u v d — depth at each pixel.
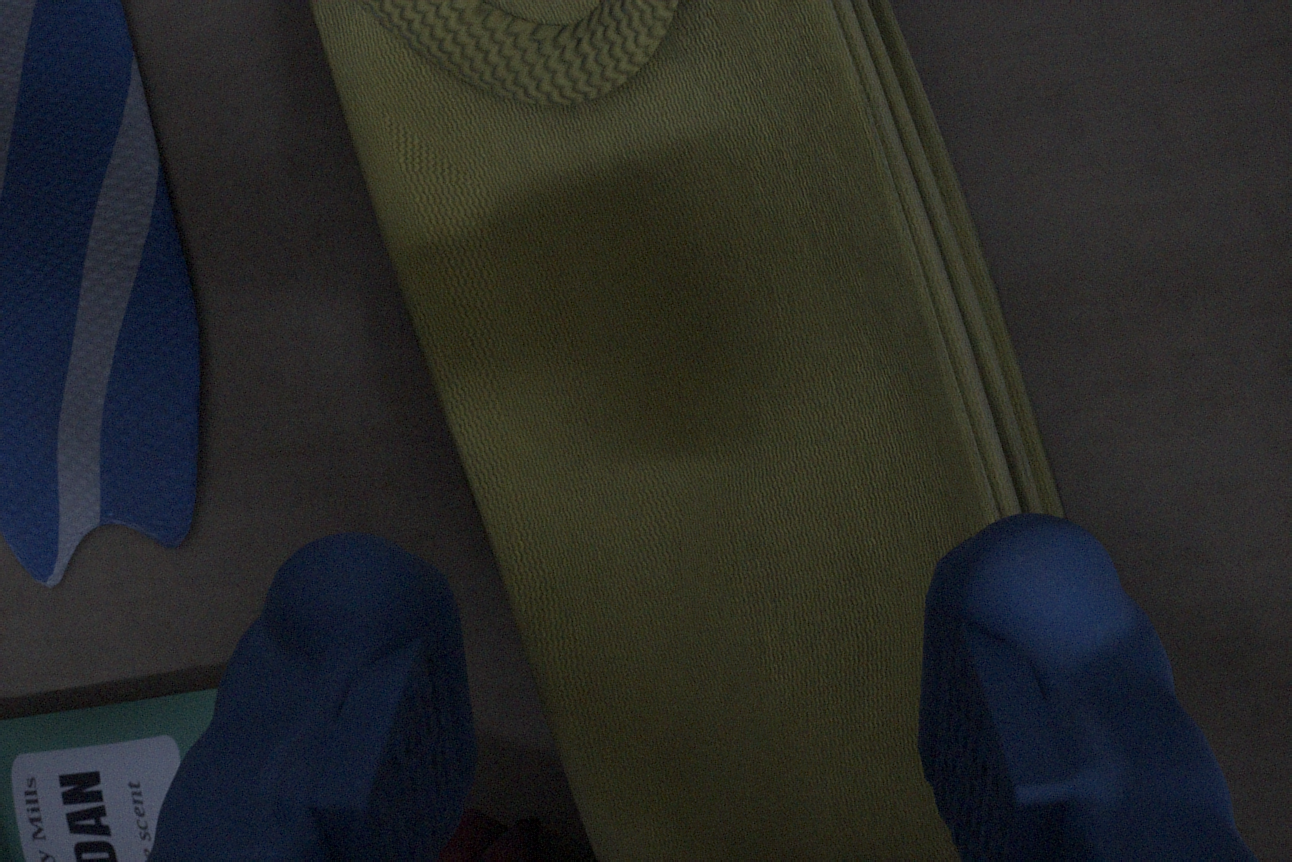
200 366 0.345
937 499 0.247
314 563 0.168
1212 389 0.251
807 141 0.253
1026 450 0.263
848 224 0.251
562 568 0.278
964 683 0.166
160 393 0.345
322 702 0.163
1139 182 0.254
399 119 0.277
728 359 0.267
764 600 0.260
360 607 0.166
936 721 0.177
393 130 0.277
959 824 0.170
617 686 0.274
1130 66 0.252
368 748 0.154
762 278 0.263
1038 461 0.263
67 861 0.357
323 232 0.327
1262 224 0.245
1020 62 0.261
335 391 0.329
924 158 0.257
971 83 0.265
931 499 0.248
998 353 0.264
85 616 0.369
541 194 0.275
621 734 0.272
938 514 0.246
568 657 0.276
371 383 0.325
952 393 0.238
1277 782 0.251
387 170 0.277
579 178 0.273
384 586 0.168
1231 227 0.248
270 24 0.329
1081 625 0.162
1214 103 0.247
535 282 0.277
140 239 0.346
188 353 0.342
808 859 0.248
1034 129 0.261
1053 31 0.258
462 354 0.278
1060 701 0.154
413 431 0.321
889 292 0.246
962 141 0.267
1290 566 0.248
